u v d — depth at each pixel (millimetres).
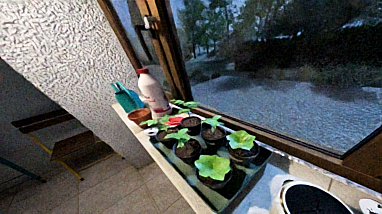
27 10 480
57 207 1012
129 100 603
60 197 1086
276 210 212
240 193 242
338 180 258
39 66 560
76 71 644
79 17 566
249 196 236
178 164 318
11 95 985
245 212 215
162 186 1061
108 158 1442
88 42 621
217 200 233
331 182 241
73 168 1370
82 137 1207
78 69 645
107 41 663
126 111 645
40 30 519
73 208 989
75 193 1102
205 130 352
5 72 920
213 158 233
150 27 357
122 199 1005
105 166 1339
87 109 747
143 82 452
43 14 505
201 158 234
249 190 245
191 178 279
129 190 1065
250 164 292
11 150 1125
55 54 574
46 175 1328
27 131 1027
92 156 1506
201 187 258
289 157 320
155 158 350
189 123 393
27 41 511
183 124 394
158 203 945
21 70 535
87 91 708
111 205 976
